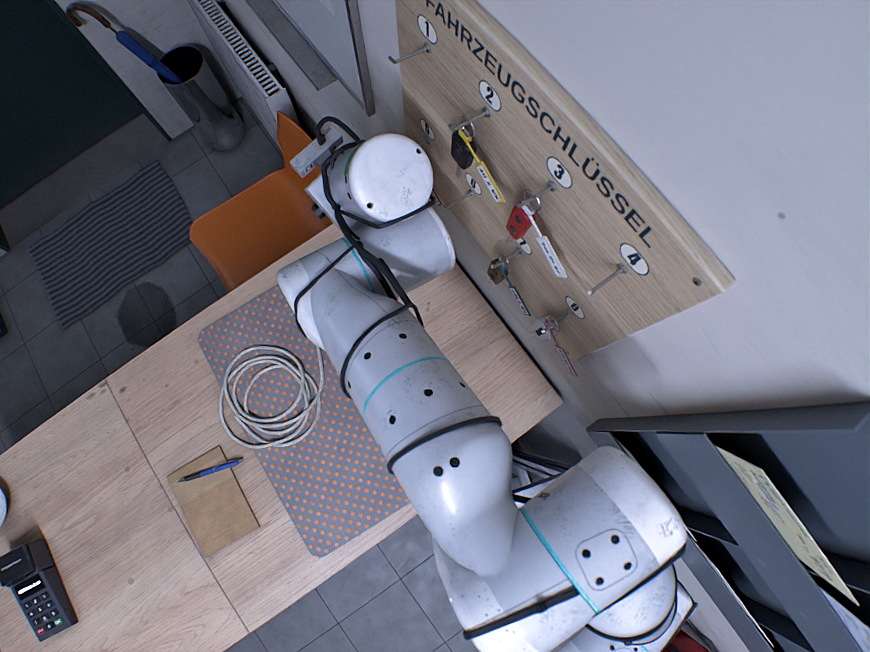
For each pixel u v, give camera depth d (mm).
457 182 681
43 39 1636
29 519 855
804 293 294
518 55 389
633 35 291
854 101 199
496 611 314
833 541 405
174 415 906
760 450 436
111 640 804
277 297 959
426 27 477
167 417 905
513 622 307
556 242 530
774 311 327
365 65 741
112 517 859
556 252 545
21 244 2068
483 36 404
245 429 897
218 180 2135
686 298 384
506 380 922
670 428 528
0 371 1925
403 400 399
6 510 858
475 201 667
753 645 686
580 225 463
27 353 1945
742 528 494
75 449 889
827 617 427
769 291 321
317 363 927
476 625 314
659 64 288
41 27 1594
